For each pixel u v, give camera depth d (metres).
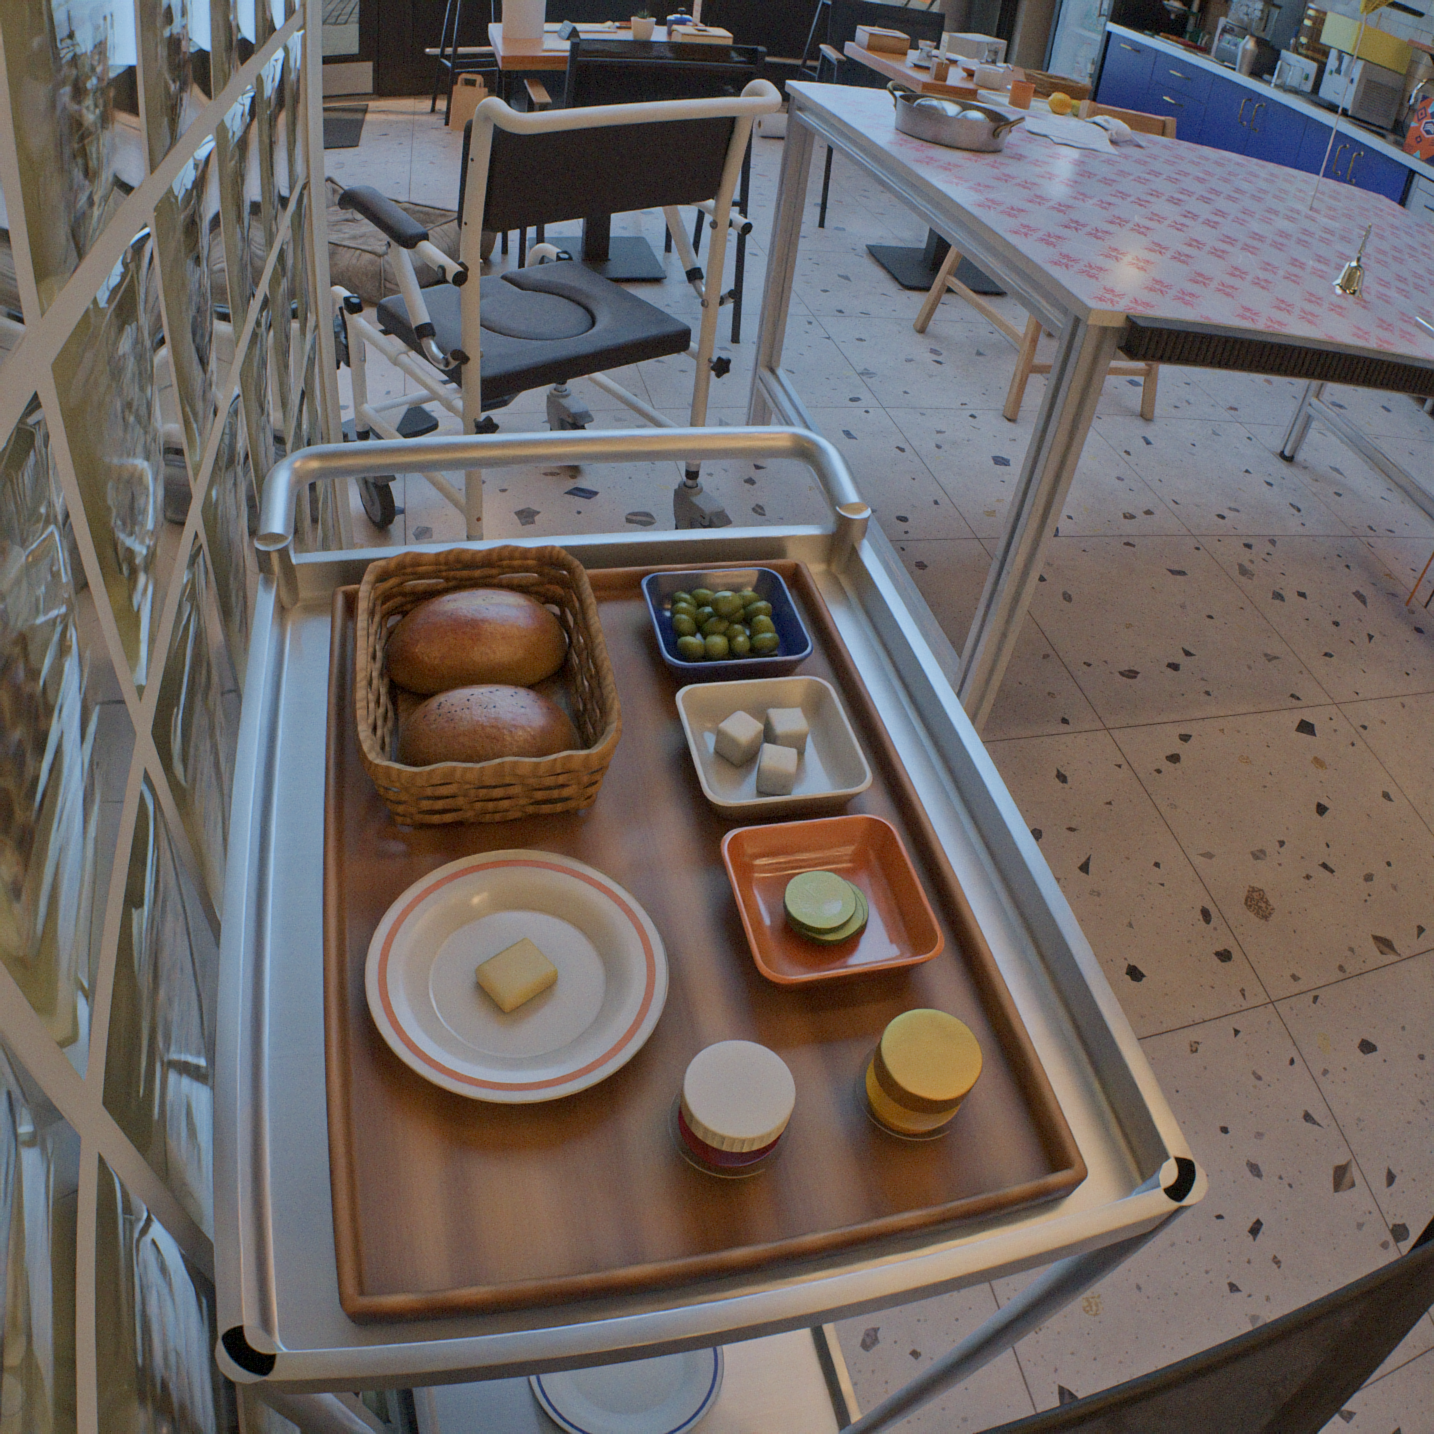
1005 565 1.377
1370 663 2.151
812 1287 0.383
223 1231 0.369
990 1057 0.494
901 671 0.696
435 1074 0.443
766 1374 0.949
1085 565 2.281
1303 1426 0.466
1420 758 1.930
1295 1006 1.468
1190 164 1.924
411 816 0.552
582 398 2.595
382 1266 0.392
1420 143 3.083
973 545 2.284
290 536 0.668
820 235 3.746
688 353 1.863
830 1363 0.946
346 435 2.178
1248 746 1.897
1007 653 1.473
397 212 1.486
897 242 3.795
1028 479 1.304
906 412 2.719
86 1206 0.311
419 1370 0.342
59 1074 0.315
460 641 0.606
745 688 0.635
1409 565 2.515
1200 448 2.812
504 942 0.510
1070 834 1.692
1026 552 1.348
